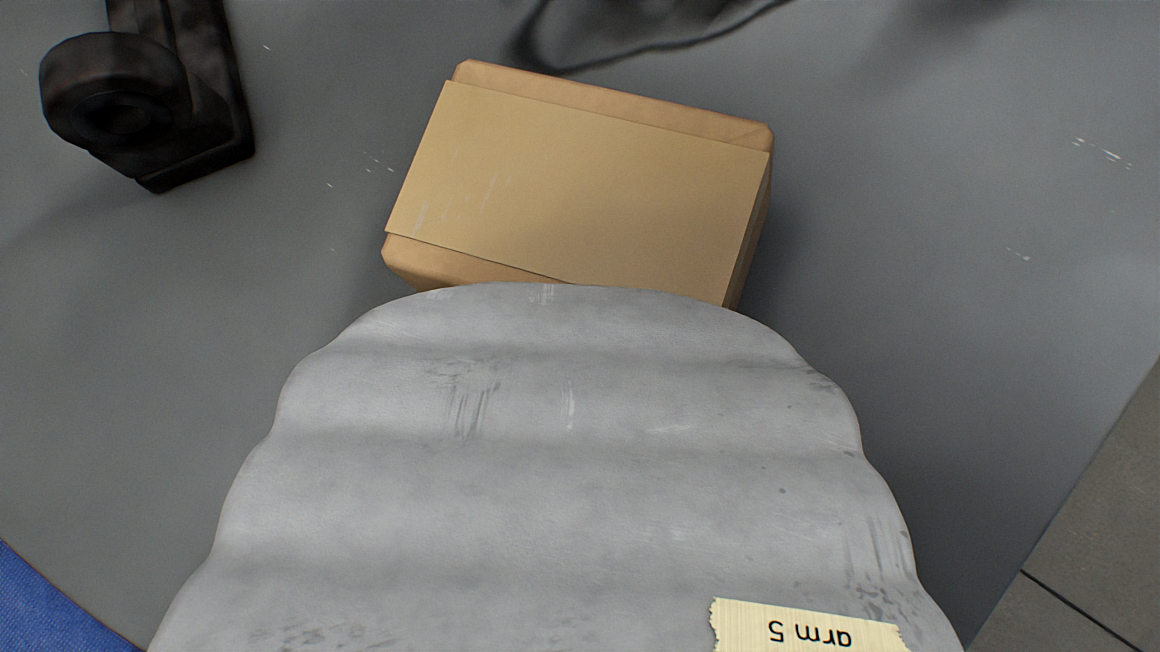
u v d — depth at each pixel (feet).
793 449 0.416
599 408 0.430
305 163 0.942
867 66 0.850
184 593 0.319
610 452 0.404
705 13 0.898
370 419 0.417
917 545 0.724
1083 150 0.788
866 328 0.781
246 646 0.299
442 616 0.314
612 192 0.697
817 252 0.808
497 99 0.741
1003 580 0.705
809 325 0.791
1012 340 0.754
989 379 0.749
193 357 0.903
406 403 0.425
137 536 0.860
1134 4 0.816
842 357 0.778
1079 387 0.734
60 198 0.992
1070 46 0.816
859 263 0.798
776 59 0.870
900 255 0.793
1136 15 0.813
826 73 0.856
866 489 0.389
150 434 0.888
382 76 0.954
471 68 0.756
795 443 0.420
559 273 0.687
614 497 0.374
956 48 0.837
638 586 0.335
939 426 0.746
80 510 0.879
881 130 0.829
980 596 0.705
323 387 0.432
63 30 1.061
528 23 0.935
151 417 0.893
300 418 0.416
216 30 0.969
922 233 0.795
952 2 0.851
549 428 0.419
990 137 0.807
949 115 0.820
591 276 0.681
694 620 0.319
